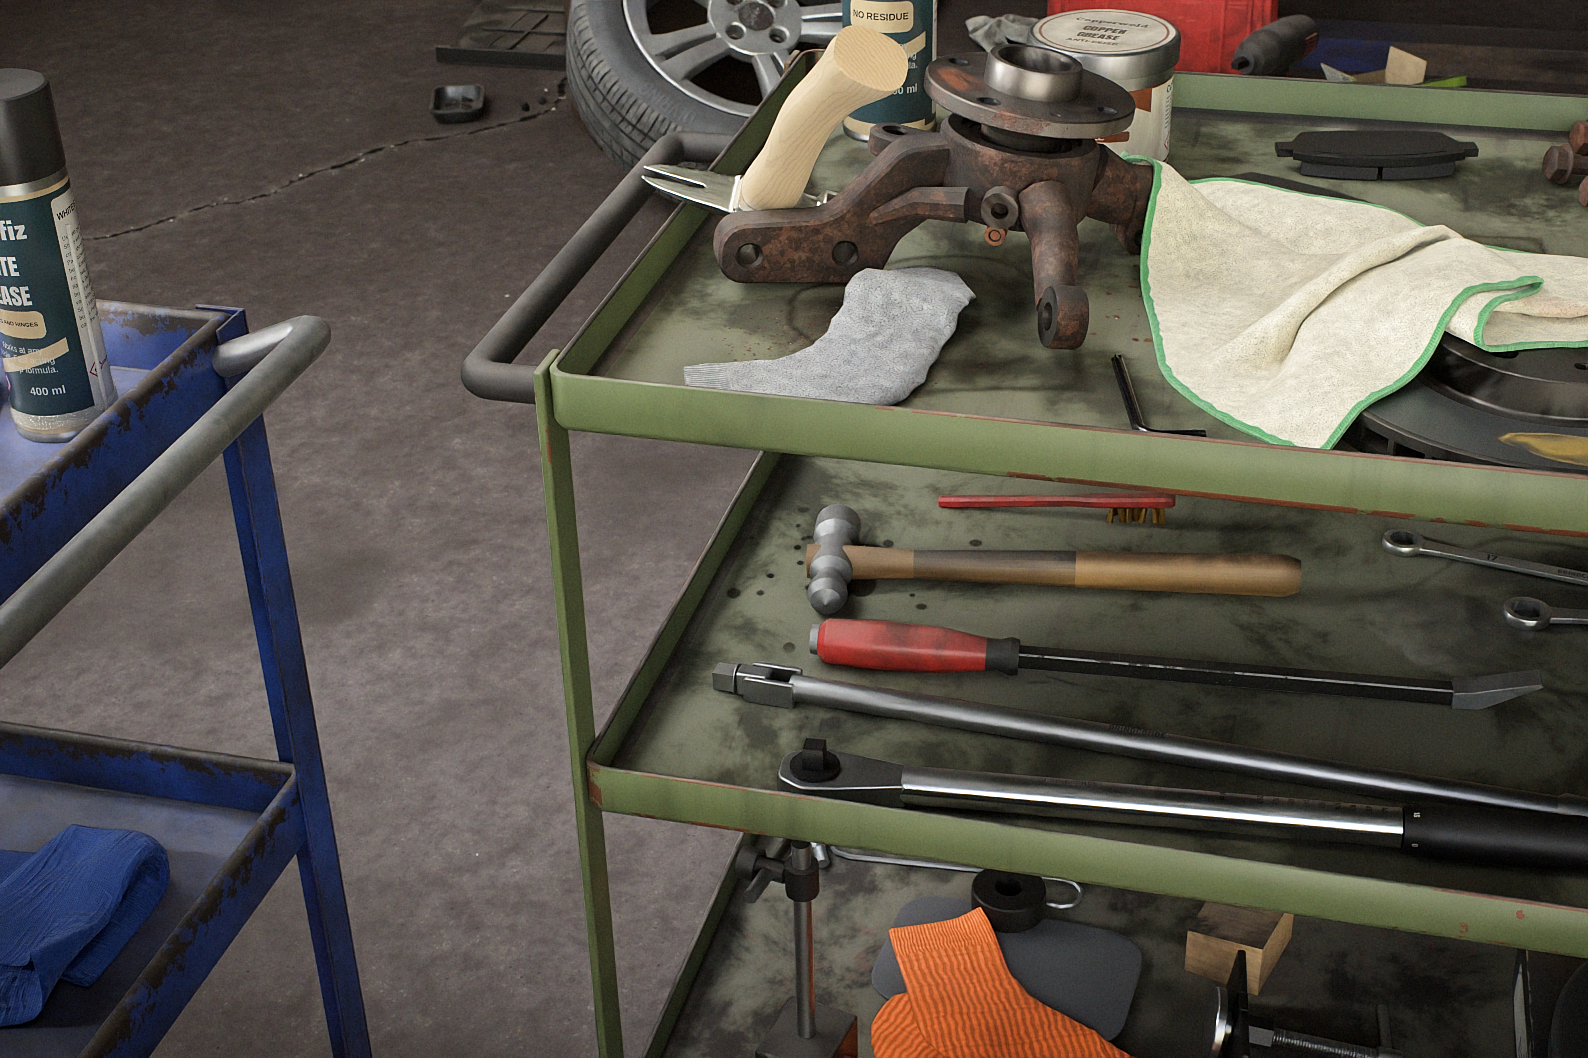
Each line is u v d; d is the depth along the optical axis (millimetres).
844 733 1321
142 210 3626
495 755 2285
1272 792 1262
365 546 2663
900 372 1158
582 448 2870
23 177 1138
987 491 1574
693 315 1246
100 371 1210
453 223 3549
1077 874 1195
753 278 1262
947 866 1645
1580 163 1379
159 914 1372
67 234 1167
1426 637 1397
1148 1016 1506
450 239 3492
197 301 3304
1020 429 1062
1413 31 4184
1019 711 1306
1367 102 1476
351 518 2723
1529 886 1185
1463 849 1188
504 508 2737
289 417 2965
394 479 2808
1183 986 1531
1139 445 1050
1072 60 1245
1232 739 1307
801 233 1253
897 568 1454
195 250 3475
